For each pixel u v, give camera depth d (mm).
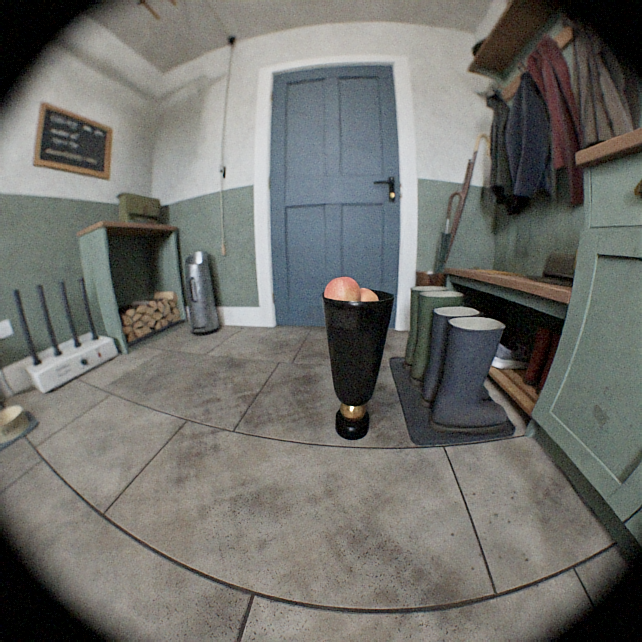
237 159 1246
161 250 1415
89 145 712
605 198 223
